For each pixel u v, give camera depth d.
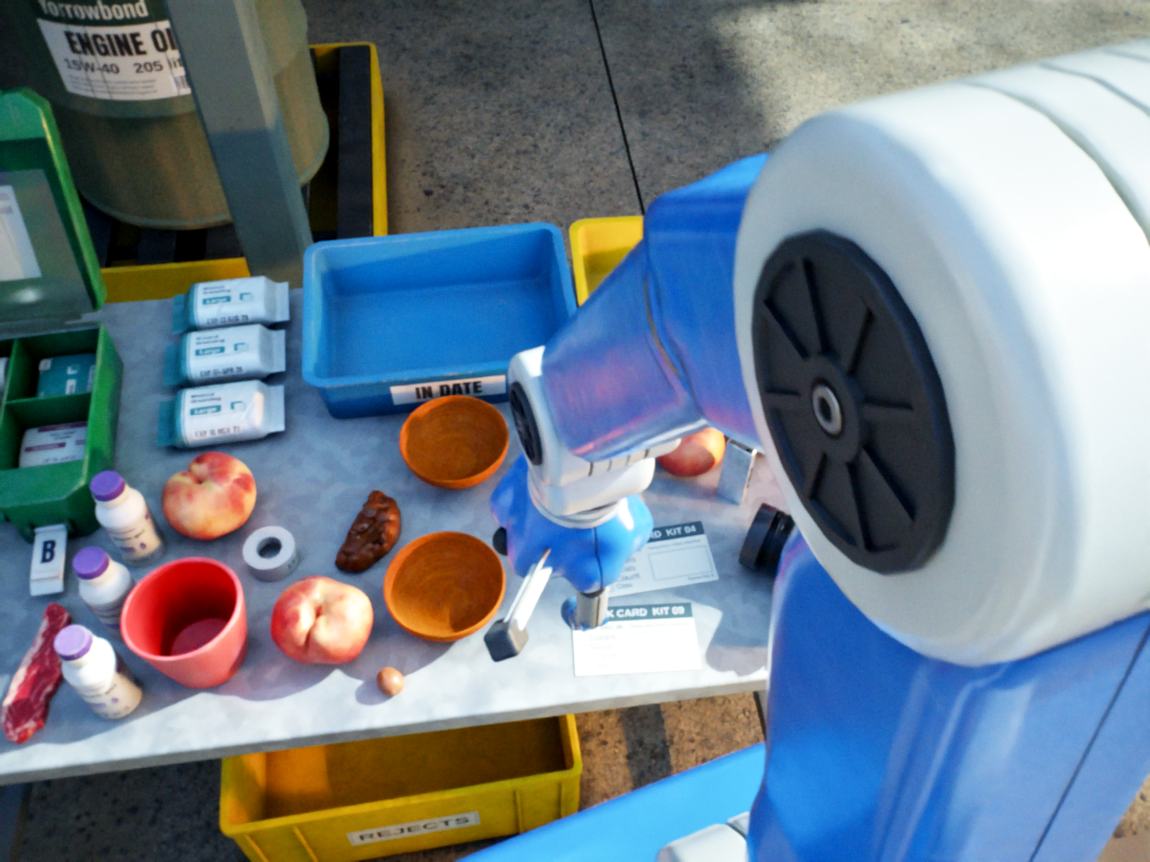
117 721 1.010
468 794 1.475
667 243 0.275
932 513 0.158
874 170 0.154
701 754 1.760
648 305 0.299
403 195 2.612
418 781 1.708
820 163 0.167
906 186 0.148
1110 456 0.139
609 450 0.417
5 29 3.011
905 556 0.170
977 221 0.140
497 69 2.952
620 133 2.788
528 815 1.602
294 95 2.245
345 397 1.200
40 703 1.009
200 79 1.469
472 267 1.357
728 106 2.873
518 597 0.619
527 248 1.349
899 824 0.230
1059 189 0.143
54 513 1.092
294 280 1.784
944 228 0.143
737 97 2.900
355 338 1.317
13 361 1.198
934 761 0.209
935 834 0.226
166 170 2.164
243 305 1.294
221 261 2.228
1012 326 0.137
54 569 1.081
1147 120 0.152
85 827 1.662
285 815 1.670
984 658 0.167
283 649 1.009
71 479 1.091
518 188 2.640
